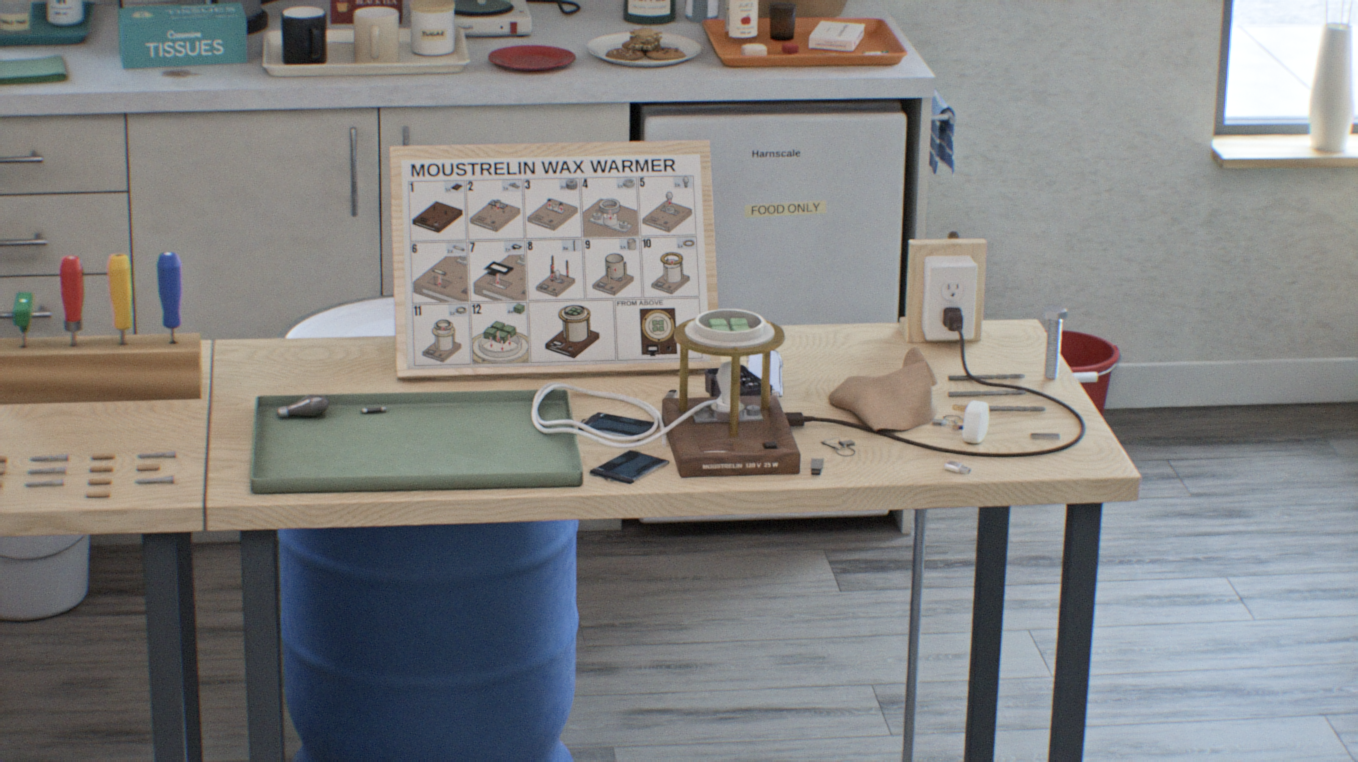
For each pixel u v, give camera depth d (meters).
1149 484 6.201
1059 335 4.311
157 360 4.179
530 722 4.786
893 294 5.767
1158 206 6.441
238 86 5.478
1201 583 5.762
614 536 5.921
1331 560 5.867
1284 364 6.591
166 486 3.924
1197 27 6.309
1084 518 4.054
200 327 5.636
